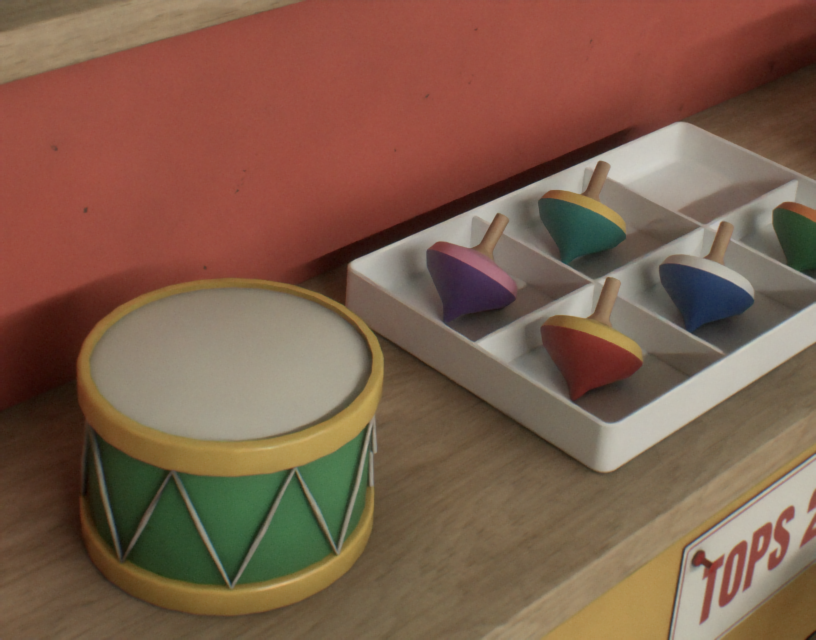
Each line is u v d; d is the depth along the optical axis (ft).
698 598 2.820
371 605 2.316
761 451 2.733
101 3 2.466
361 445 2.332
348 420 2.240
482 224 3.146
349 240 3.114
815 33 4.172
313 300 2.504
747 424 2.786
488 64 3.237
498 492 2.564
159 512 2.222
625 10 3.518
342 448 2.275
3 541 2.364
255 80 2.786
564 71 3.432
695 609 2.827
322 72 2.899
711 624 2.899
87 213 2.617
